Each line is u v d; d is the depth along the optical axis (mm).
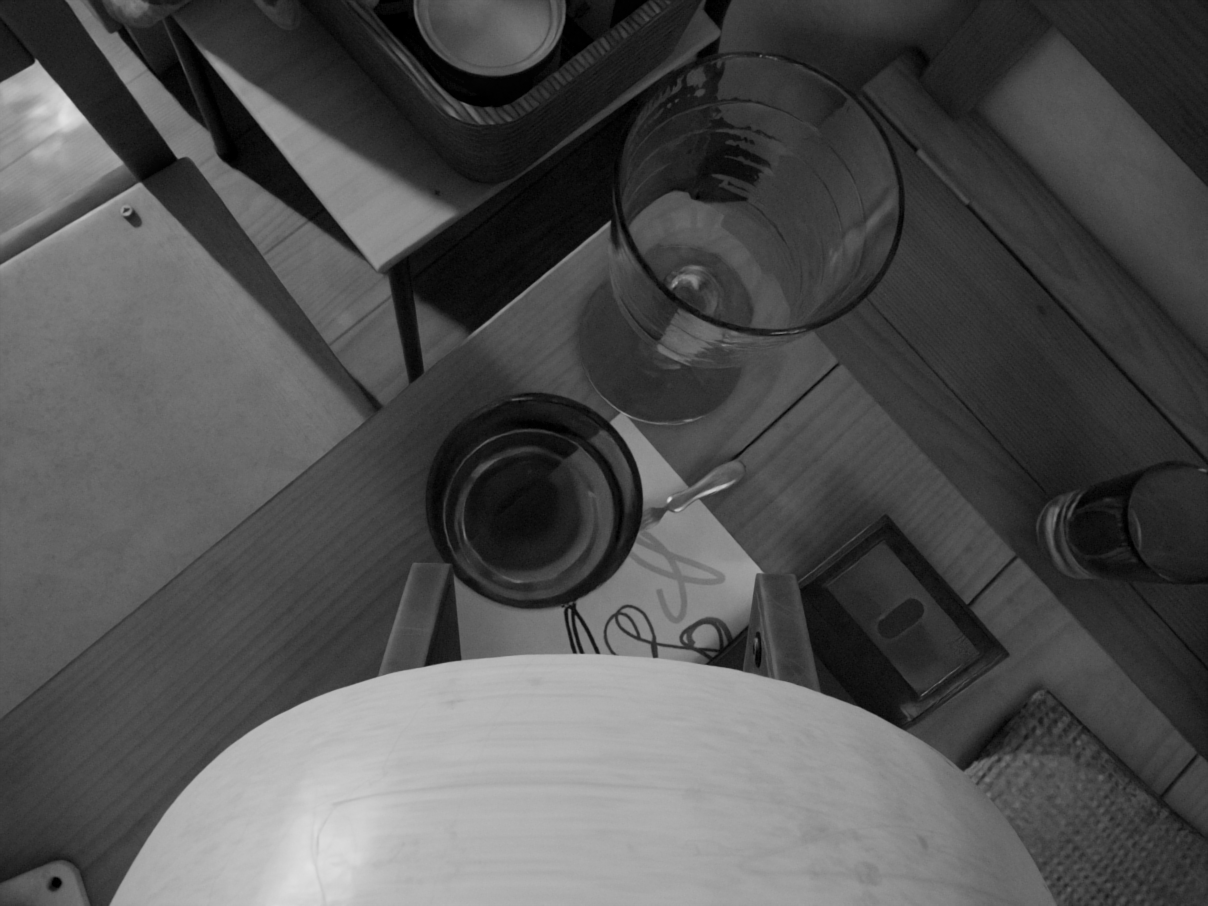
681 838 57
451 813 58
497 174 732
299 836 60
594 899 53
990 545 444
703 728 65
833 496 439
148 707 390
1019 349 780
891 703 423
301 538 408
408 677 72
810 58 939
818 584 424
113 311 704
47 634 662
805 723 68
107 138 664
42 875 370
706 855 56
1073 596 750
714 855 56
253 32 756
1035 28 682
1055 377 779
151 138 694
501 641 410
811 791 62
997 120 805
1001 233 795
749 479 435
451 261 1211
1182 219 728
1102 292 797
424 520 415
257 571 403
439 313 1198
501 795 59
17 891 368
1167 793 434
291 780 65
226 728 392
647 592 420
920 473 445
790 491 437
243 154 1203
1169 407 787
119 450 688
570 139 776
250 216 1190
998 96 787
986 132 810
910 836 62
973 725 429
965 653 415
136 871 68
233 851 61
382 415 420
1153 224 753
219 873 60
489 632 410
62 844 378
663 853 56
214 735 391
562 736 63
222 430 699
